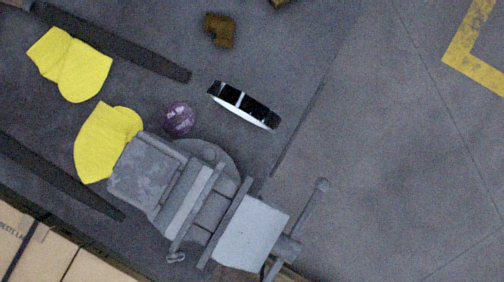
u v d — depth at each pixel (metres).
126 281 0.919
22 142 0.671
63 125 0.672
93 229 0.668
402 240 1.542
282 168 1.549
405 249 1.542
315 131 1.551
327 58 0.673
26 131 0.672
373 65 1.555
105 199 0.669
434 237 1.542
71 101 0.663
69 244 0.921
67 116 0.672
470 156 1.548
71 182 0.661
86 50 0.659
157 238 0.668
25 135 0.671
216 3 0.675
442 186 1.546
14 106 0.672
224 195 0.570
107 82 0.673
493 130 1.549
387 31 1.558
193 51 0.673
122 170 0.562
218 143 0.670
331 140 1.550
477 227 1.543
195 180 0.534
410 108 1.552
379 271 1.540
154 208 0.561
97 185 0.670
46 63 0.671
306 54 0.673
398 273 1.540
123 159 0.562
